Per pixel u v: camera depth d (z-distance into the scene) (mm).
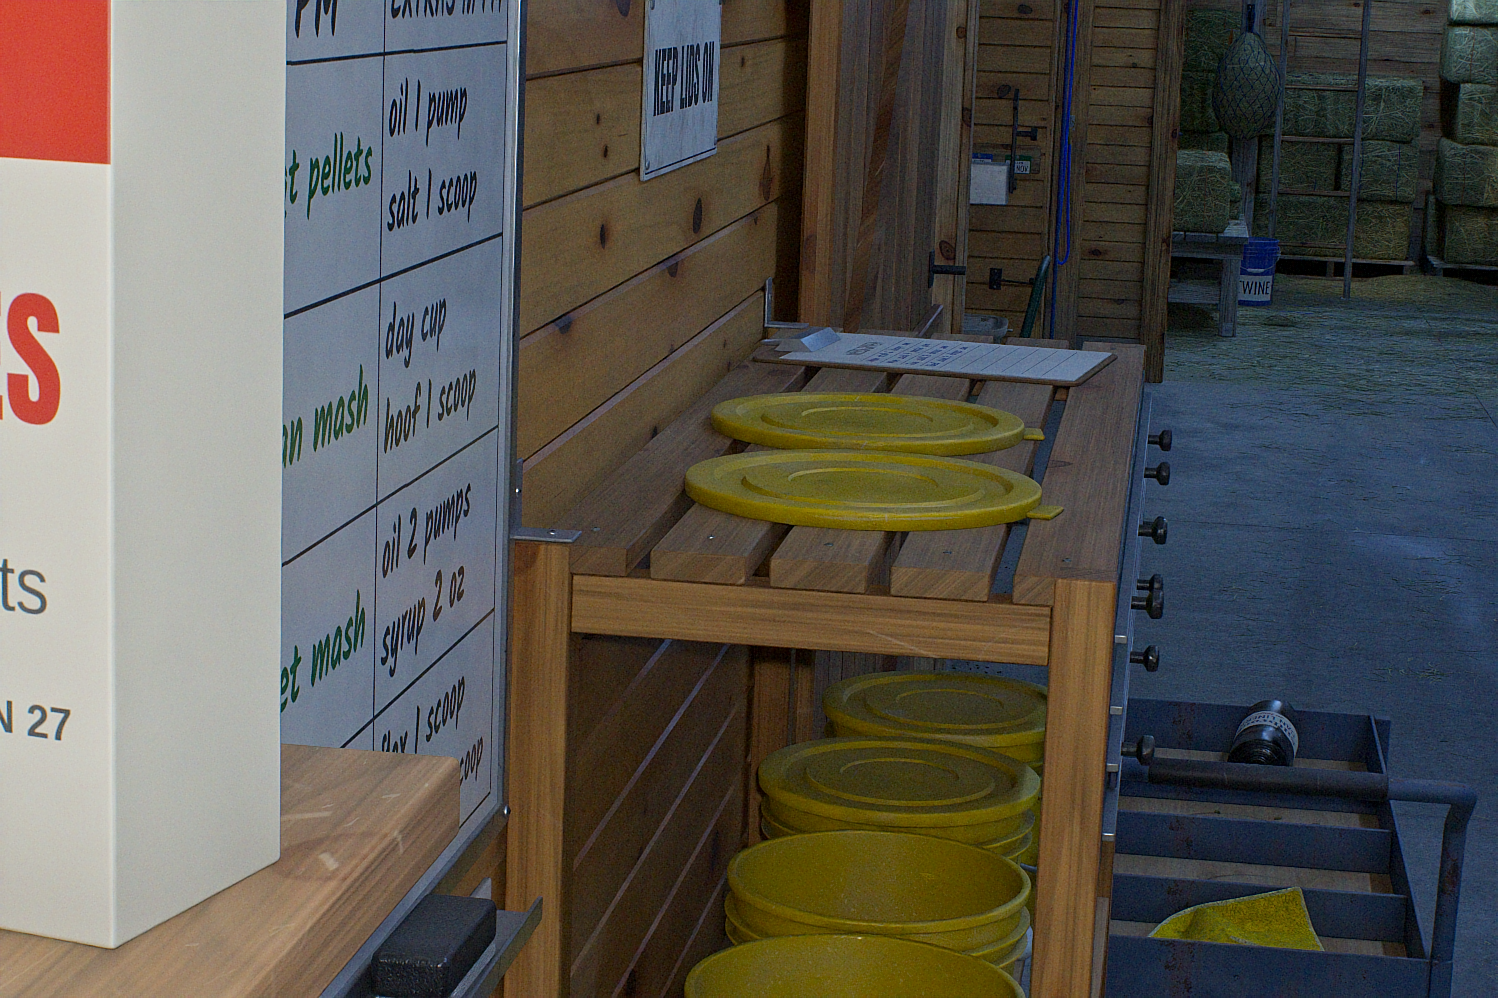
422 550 1653
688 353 2600
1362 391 13053
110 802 645
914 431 2349
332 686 1488
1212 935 3468
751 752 3140
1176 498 10232
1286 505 10178
